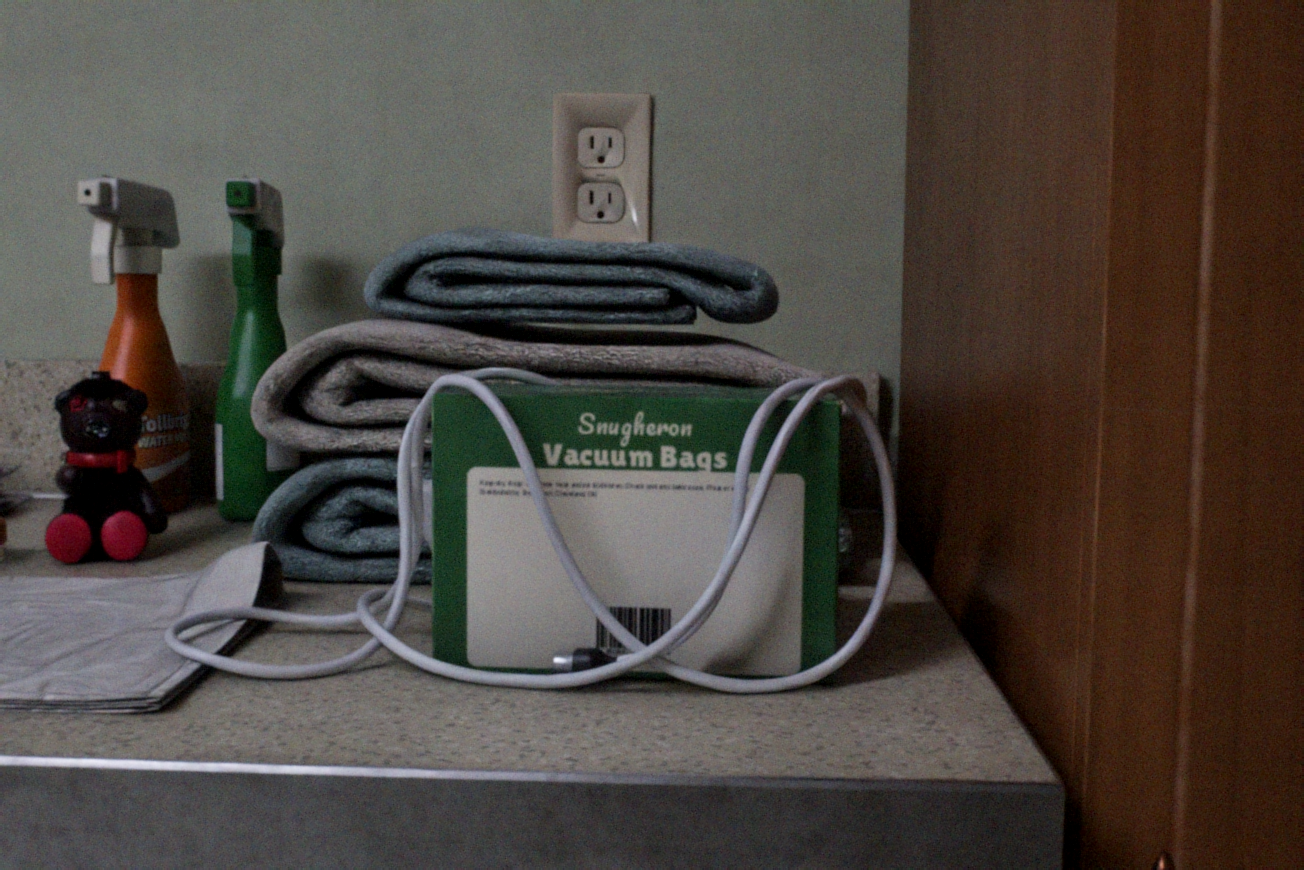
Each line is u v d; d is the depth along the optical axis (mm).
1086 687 546
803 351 1137
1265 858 537
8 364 1143
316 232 1144
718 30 1117
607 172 1125
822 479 632
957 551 847
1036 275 646
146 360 1055
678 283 865
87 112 1143
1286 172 514
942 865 517
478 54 1127
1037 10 651
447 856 524
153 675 620
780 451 613
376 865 525
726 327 1138
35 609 745
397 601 673
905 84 1115
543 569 644
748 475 615
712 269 862
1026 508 659
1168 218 527
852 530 1045
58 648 668
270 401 840
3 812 530
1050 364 616
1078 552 563
